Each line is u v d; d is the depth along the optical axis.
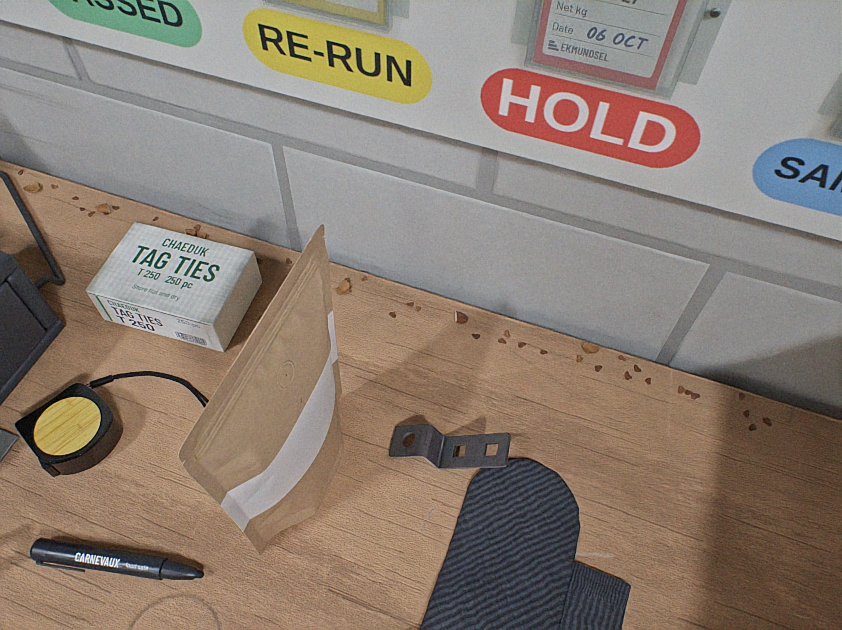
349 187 0.641
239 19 0.508
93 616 0.508
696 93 0.426
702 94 0.425
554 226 0.586
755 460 0.592
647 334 0.655
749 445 0.600
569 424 0.608
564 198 0.556
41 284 0.644
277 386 0.427
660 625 0.513
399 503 0.563
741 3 0.375
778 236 0.510
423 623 0.506
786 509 0.567
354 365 0.638
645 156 0.476
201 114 0.636
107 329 0.655
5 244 0.714
